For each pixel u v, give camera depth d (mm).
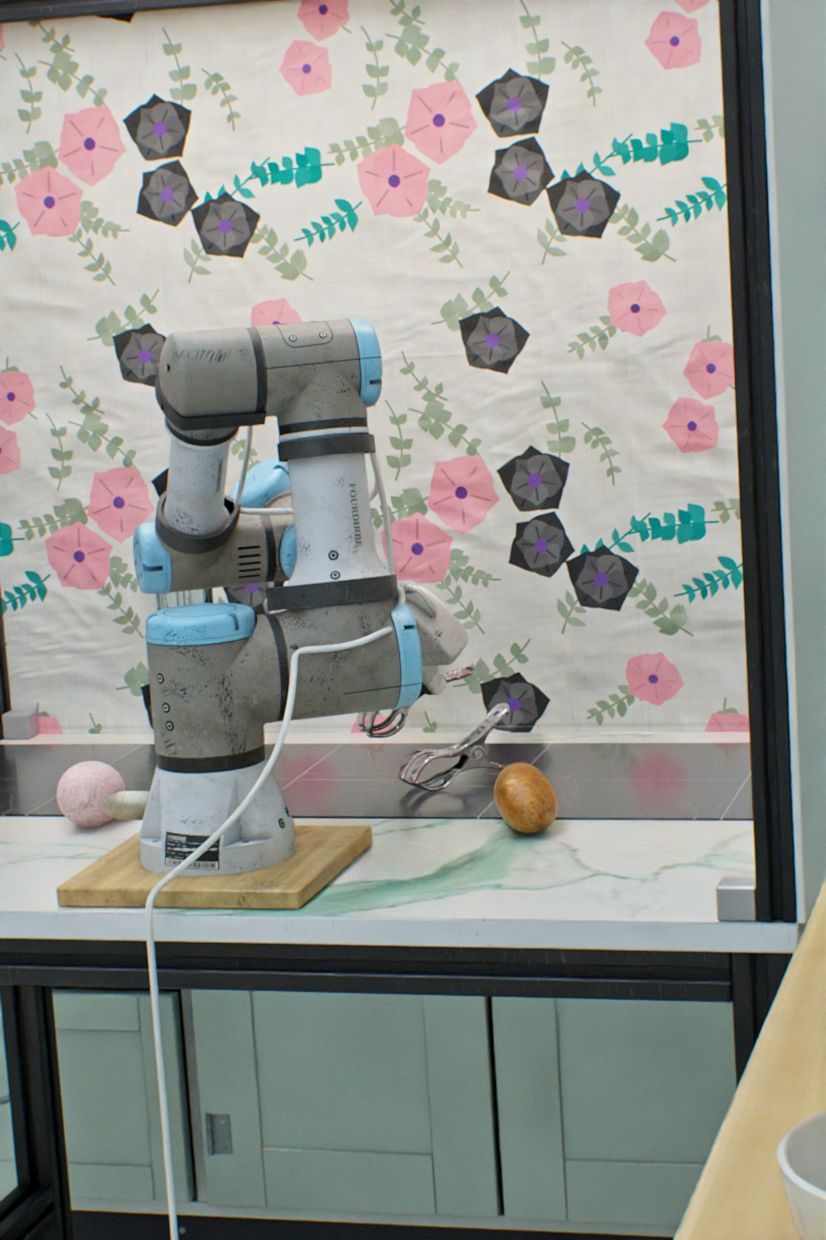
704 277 2533
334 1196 3000
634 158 2530
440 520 2645
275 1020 2983
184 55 2629
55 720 2795
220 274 2660
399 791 2428
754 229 1861
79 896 2105
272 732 2732
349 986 2055
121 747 2698
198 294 2669
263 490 2371
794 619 1907
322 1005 2965
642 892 2049
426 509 2646
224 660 2111
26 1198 2832
